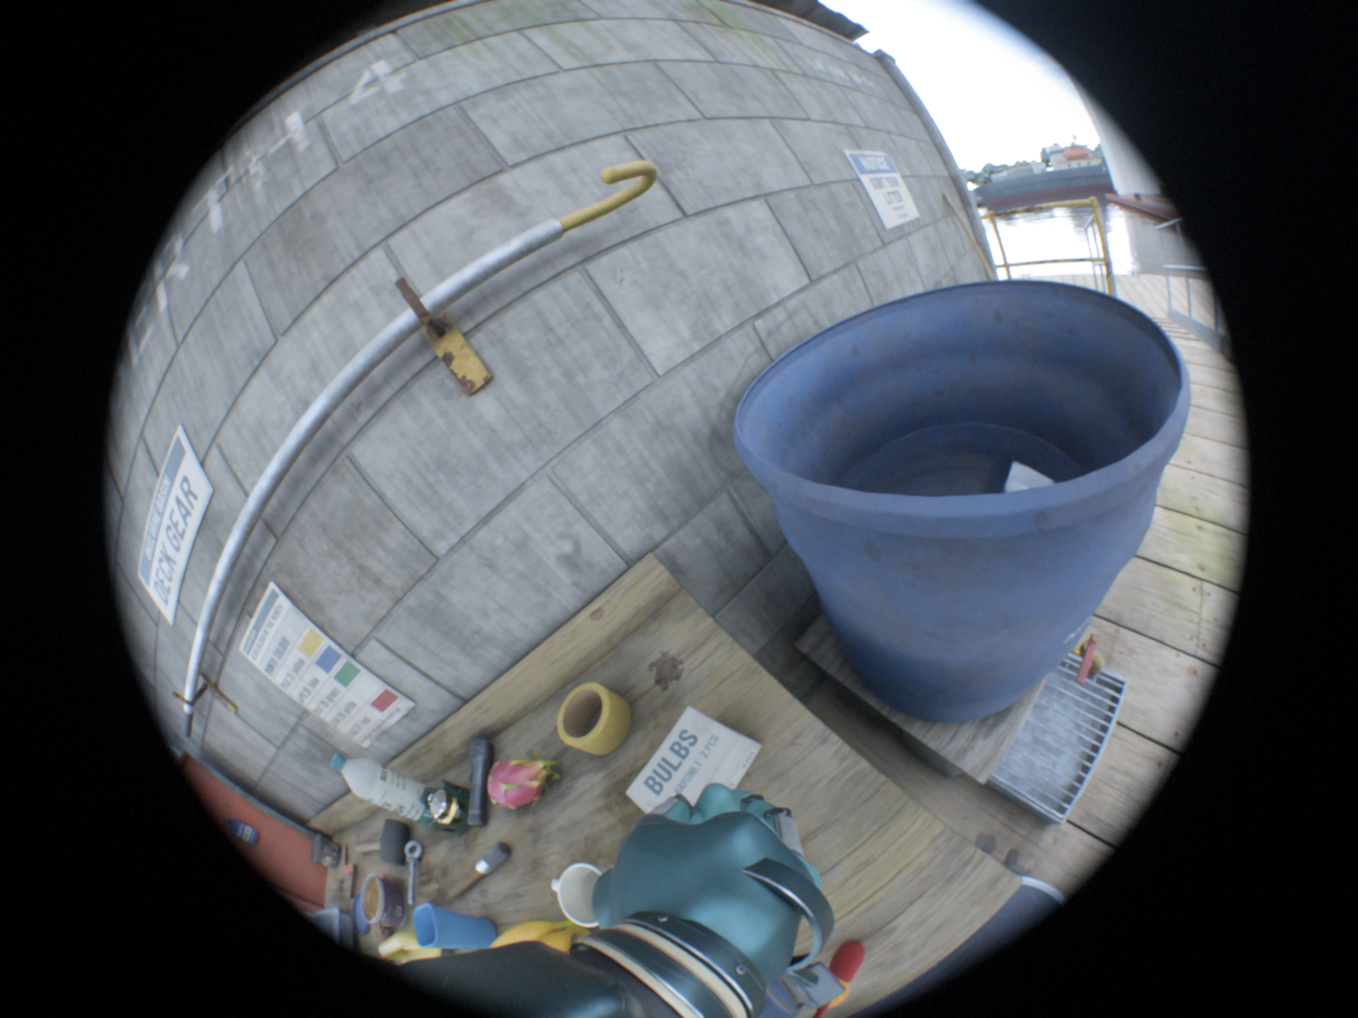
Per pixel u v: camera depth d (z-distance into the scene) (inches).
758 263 20.72
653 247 17.36
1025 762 12.75
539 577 18.92
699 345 20.26
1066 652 7.56
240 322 6.22
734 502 24.36
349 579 13.23
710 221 18.39
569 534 19.26
